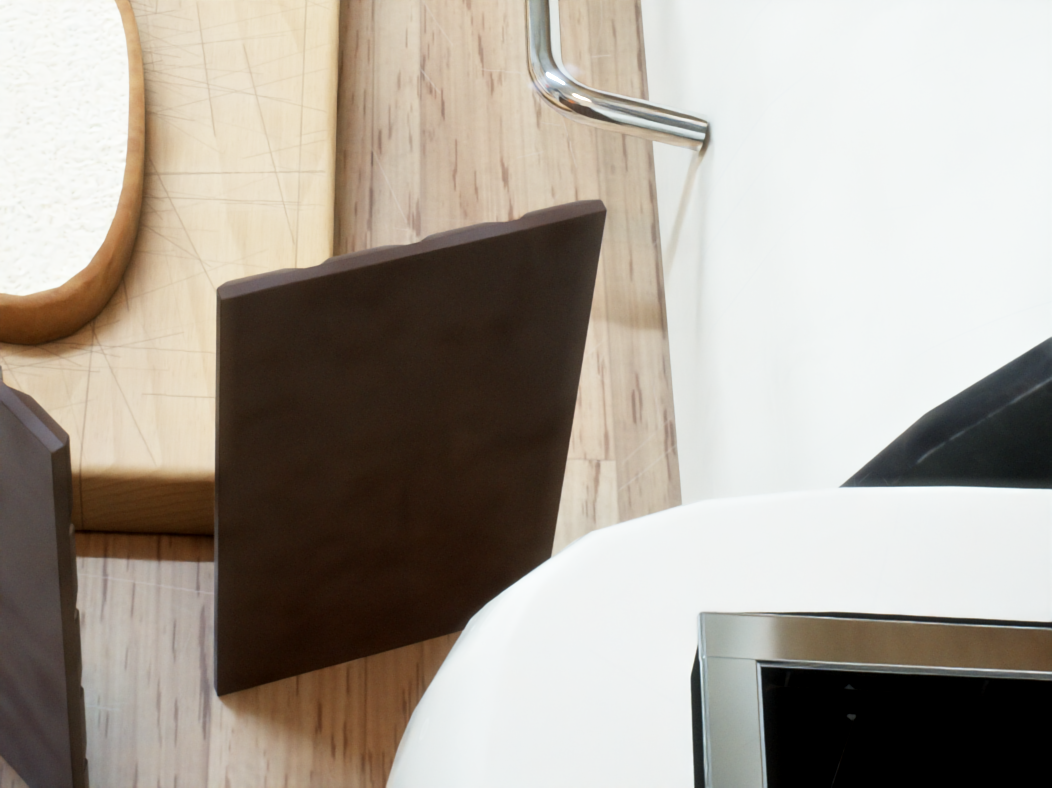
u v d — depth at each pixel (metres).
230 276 0.593
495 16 0.688
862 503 0.353
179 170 0.613
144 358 0.575
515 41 0.682
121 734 0.537
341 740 0.541
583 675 0.332
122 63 0.616
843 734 0.340
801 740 0.346
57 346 0.575
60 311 0.570
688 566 0.344
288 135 0.623
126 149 0.598
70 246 0.577
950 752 0.348
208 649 0.553
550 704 0.329
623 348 0.617
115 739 0.536
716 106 0.595
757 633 0.337
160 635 0.554
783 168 0.552
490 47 0.680
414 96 0.666
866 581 0.345
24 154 0.594
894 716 0.342
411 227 0.636
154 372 0.573
